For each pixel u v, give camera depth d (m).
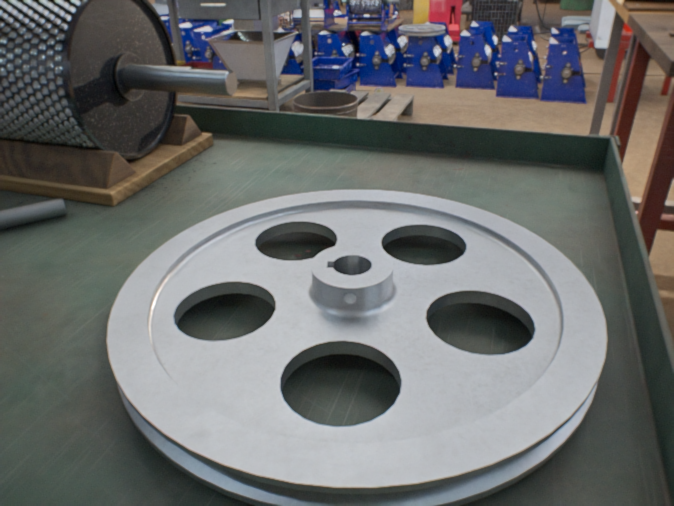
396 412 0.262
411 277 0.365
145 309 0.331
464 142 0.622
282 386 0.291
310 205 0.459
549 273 0.354
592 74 4.281
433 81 4.033
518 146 0.604
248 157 0.647
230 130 0.719
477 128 0.609
